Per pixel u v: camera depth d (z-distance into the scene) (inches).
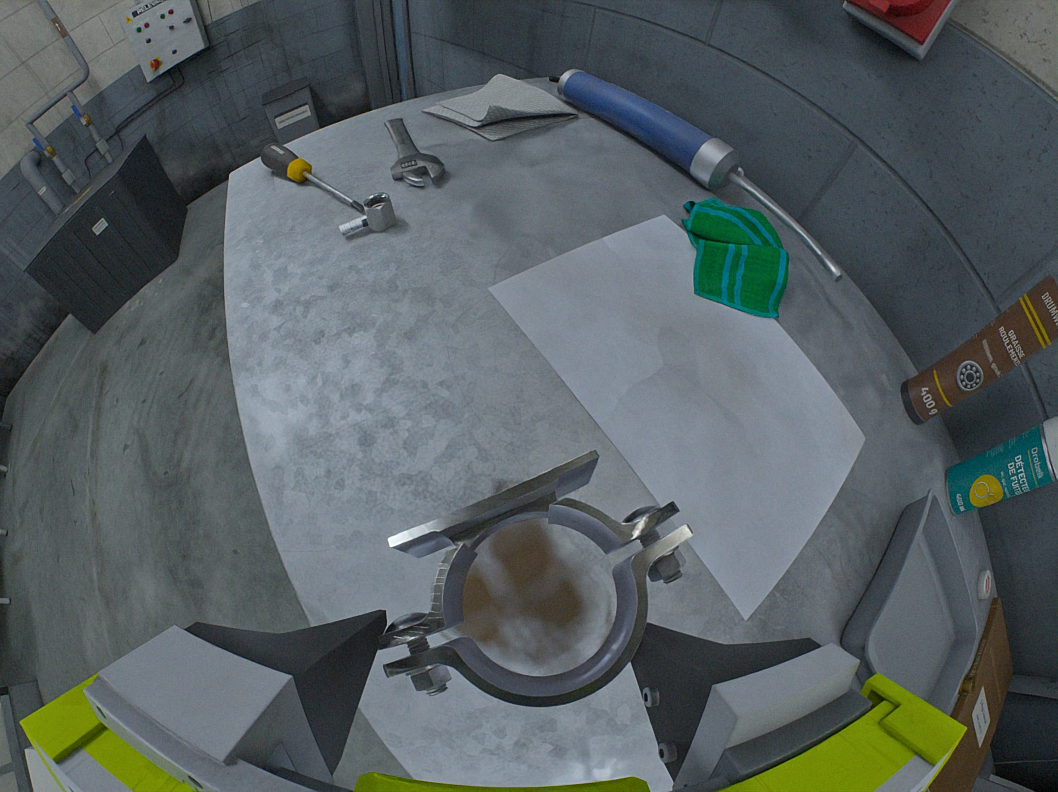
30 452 27.37
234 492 36.59
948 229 6.92
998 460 5.81
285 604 32.17
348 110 72.44
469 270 10.49
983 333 5.78
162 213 46.10
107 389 38.81
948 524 6.52
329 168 12.79
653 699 2.80
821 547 7.75
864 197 10.26
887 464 9.00
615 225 11.98
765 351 10.23
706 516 7.97
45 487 26.45
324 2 39.38
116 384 39.57
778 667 2.05
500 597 6.96
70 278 29.19
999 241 4.60
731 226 11.02
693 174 13.57
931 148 5.68
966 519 8.16
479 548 7.38
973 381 6.48
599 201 12.53
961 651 4.68
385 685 5.89
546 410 8.82
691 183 14.06
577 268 10.81
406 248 10.74
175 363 42.83
